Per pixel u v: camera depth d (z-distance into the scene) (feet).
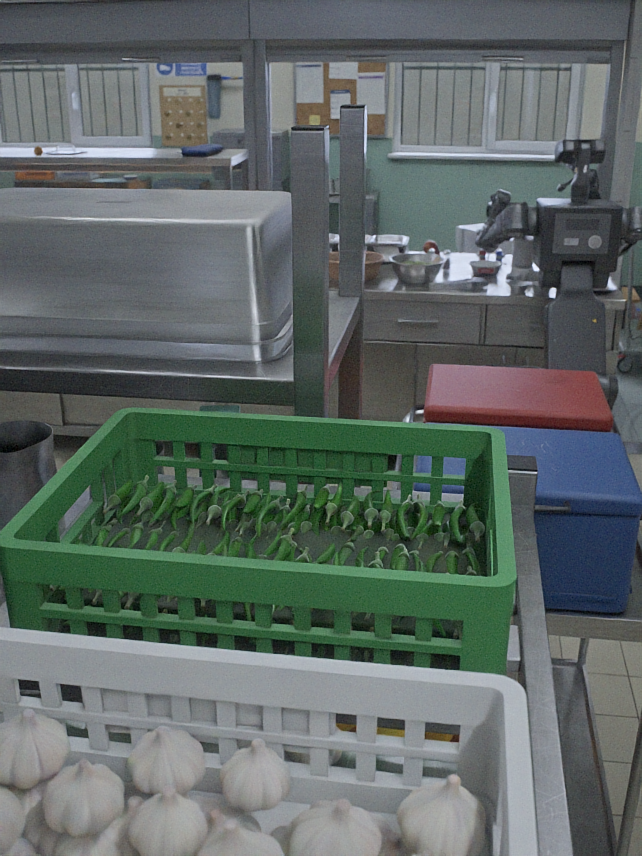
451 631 2.391
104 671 1.937
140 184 14.548
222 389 3.722
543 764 2.145
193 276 3.819
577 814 7.037
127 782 2.048
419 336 12.701
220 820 1.769
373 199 22.413
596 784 7.328
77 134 24.429
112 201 4.249
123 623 2.349
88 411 14.071
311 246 3.437
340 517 2.942
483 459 3.035
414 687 1.828
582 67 21.972
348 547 2.772
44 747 1.804
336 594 2.212
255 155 14.417
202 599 2.440
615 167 13.398
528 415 6.753
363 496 3.198
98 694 1.977
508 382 7.327
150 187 24.381
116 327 3.926
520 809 1.506
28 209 4.061
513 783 1.561
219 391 3.727
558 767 2.135
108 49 14.203
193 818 1.653
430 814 1.625
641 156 22.284
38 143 24.759
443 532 2.872
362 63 22.455
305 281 3.491
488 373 7.530
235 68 23.007
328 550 2.749
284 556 2.637
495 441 2.925
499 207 12.444
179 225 3.775
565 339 10.916
